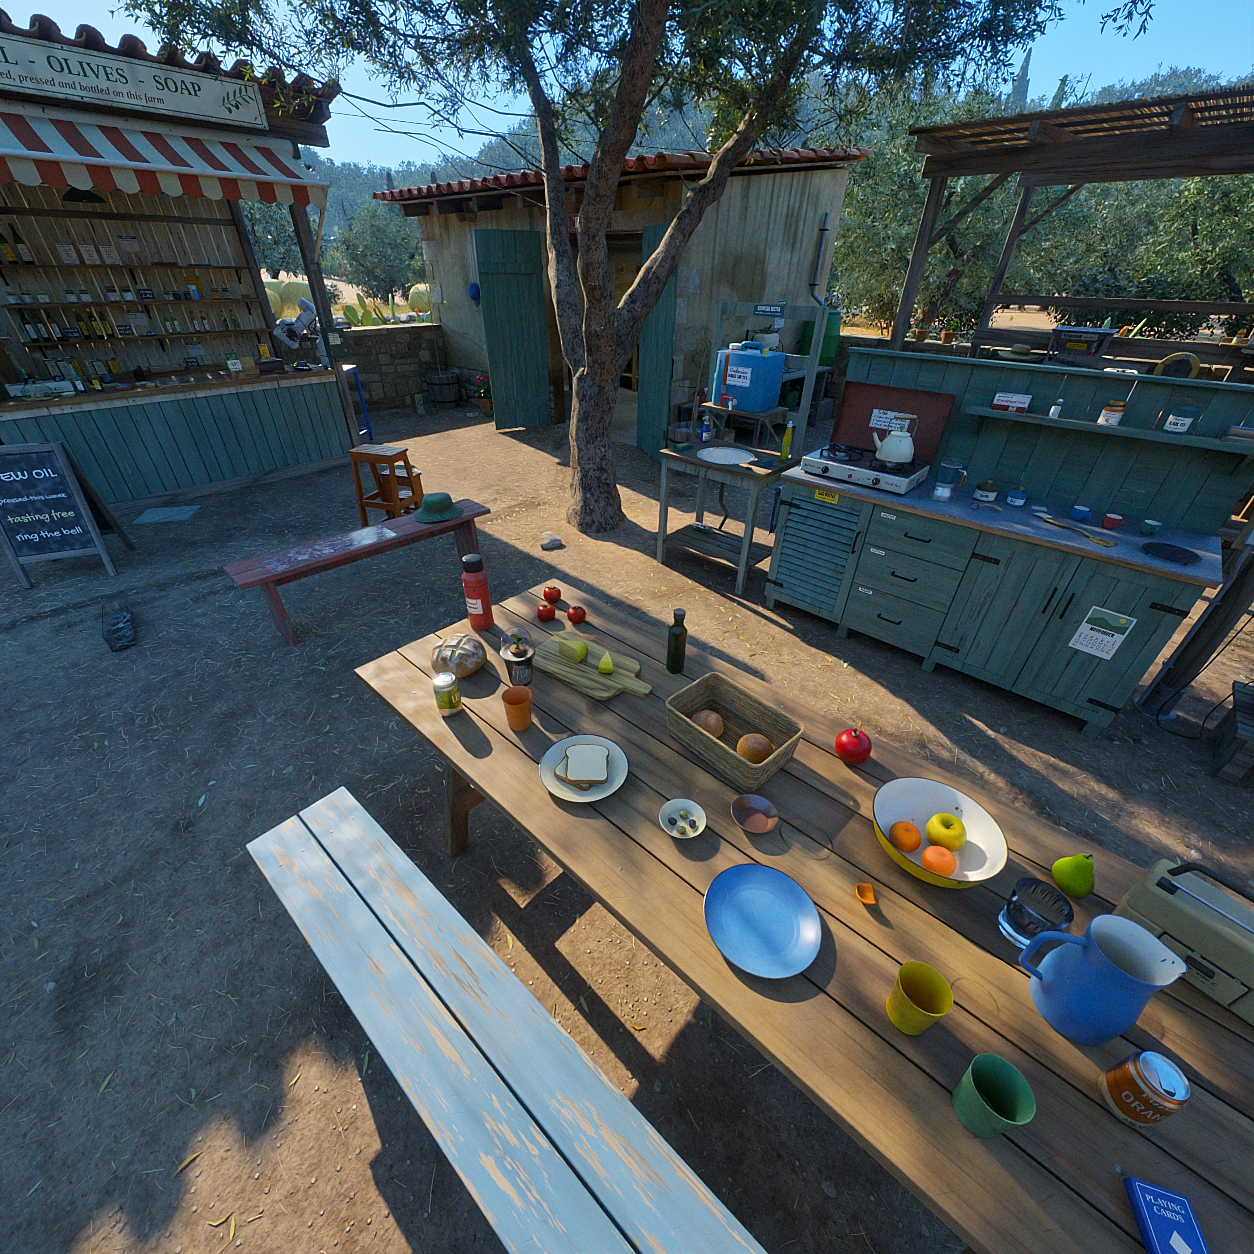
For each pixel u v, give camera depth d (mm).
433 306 8052
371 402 7806
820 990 932
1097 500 2528
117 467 4451
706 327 5914
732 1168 1293
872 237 10159
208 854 1964
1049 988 878
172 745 2404
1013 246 5806
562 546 4163
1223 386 2106
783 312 3117
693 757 1373
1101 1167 750
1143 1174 745
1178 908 917
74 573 3715
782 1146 1327
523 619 1900
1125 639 2250
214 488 4983
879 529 2743
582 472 4328
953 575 2595
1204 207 13857
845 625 3094
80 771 2277
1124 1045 870
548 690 1583
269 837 1513
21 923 1752
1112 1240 694
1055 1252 685
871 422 2987
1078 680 2427
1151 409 2289
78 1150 1306
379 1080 1426
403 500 4086
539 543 4205
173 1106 1376
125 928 1742
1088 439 2463
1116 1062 851
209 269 5979
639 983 1626
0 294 5001
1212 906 888
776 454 3475
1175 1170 749
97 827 2053
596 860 1131
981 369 2621
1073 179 5330
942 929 1020
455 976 1223
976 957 979
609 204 2912
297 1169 1284
